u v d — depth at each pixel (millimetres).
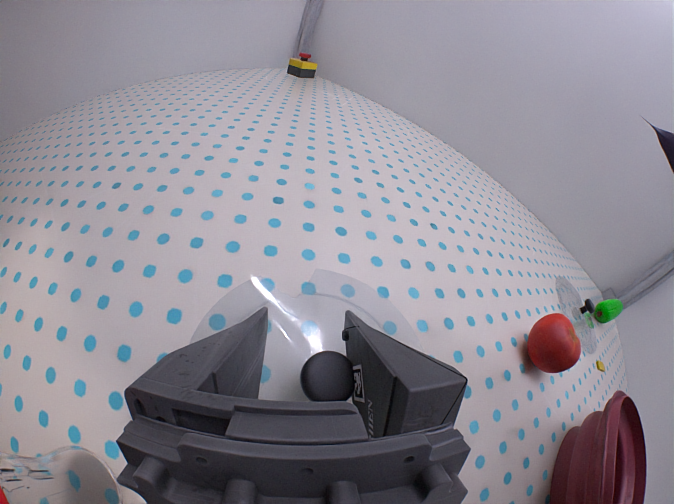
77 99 218
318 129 338
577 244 415
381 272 191
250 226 179
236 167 221
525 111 370
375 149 350
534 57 283
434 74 457
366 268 189
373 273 188
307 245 185
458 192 354
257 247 169
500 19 275
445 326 175
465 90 435
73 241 107
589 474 59
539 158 402
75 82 189
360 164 299
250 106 337
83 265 103
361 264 190
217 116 286
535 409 140
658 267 232
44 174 119
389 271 195
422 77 481
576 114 288
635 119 183
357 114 454
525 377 162
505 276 250
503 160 469
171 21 272
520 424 128
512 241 320
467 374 151
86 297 94
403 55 471
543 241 388
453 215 295
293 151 272
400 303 177
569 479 71
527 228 389
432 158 417
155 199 163
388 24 434
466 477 96
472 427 123
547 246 382
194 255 146
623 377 210
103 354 82
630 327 277
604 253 362
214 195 187
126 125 217
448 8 325
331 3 464
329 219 212
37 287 73
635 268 297
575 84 254
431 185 331
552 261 346
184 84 359
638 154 210
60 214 111
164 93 310
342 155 301
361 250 200
